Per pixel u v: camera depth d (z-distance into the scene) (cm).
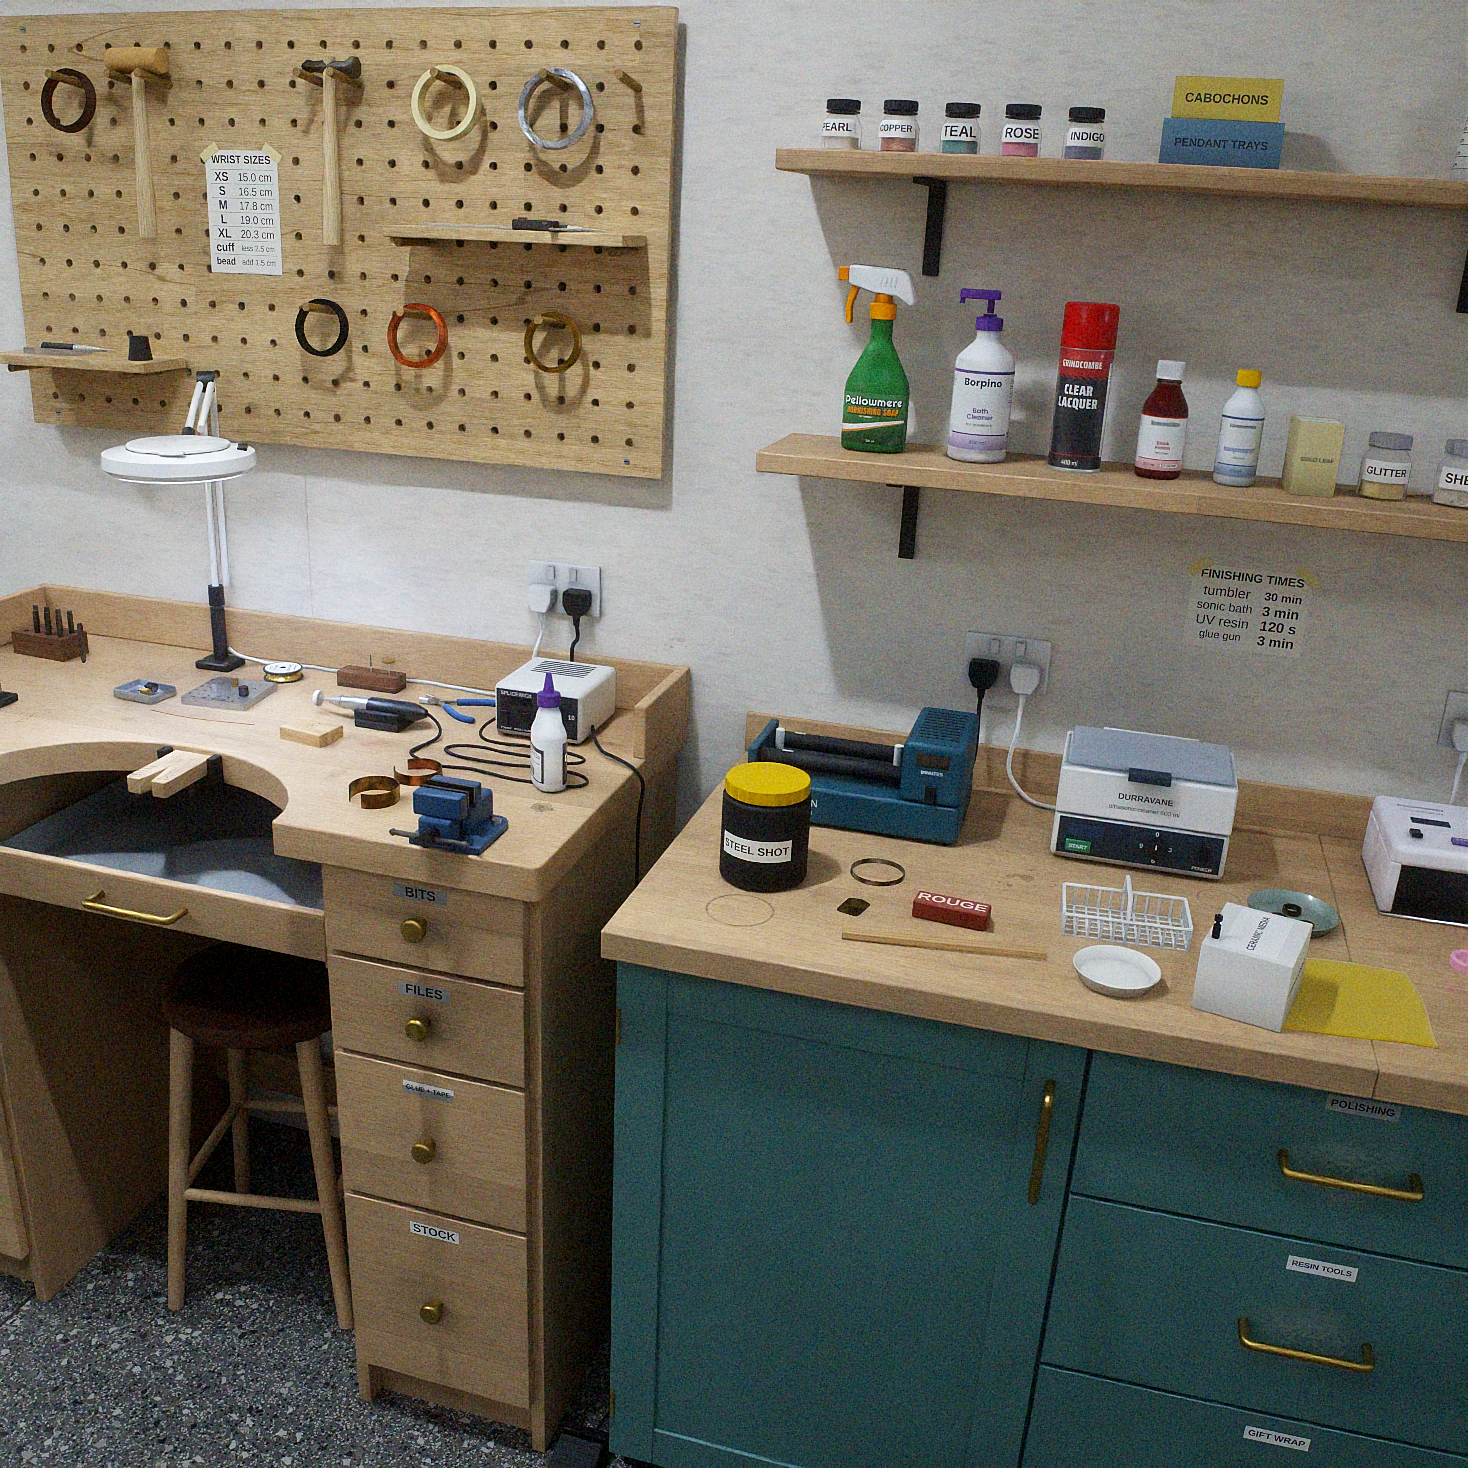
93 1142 219.5
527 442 198.1
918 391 183.9
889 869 170.6
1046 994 144.2
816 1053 153.3
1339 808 184.1
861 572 194.0
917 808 176.3
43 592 231.8
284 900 188.4
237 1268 222.8
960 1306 158.8
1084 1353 155.6
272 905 174.8
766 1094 156.9
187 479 171.1
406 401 201.4
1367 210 162.3
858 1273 161.4
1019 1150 149.5
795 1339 167.2
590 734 198.3
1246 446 163.6
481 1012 167.7
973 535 188.0
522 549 207.3
